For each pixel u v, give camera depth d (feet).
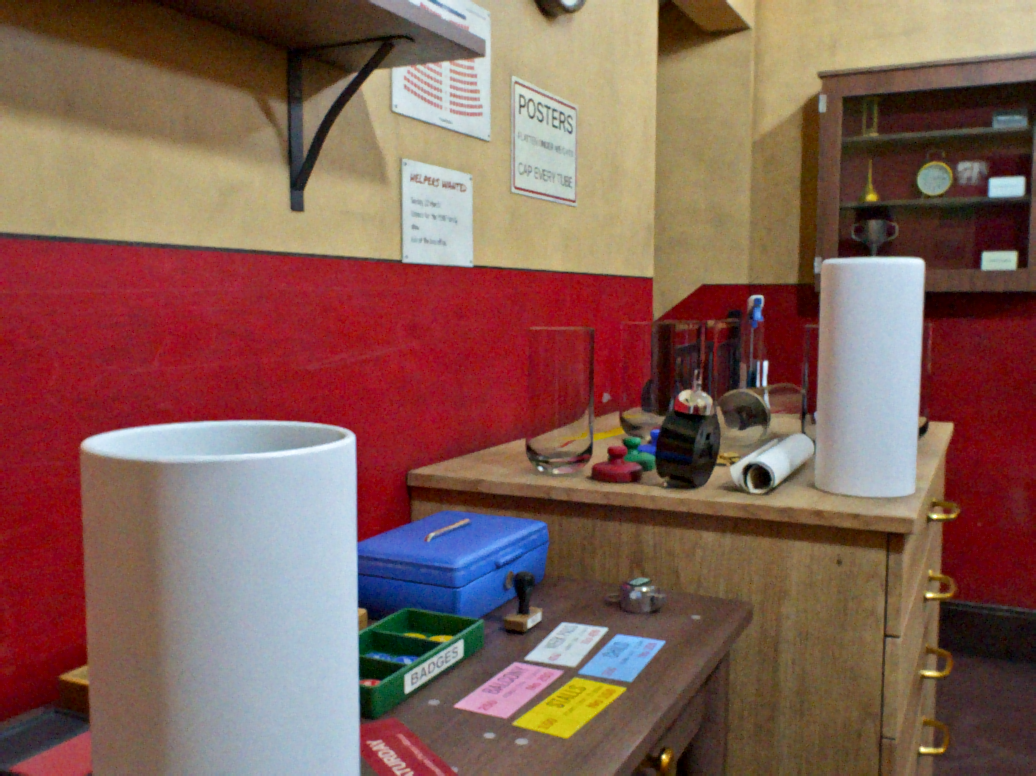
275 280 3.885
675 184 11.275
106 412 3.175
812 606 4.037
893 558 3.887
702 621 3.780
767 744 4.167
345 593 1.548
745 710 4.197
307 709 1.478
